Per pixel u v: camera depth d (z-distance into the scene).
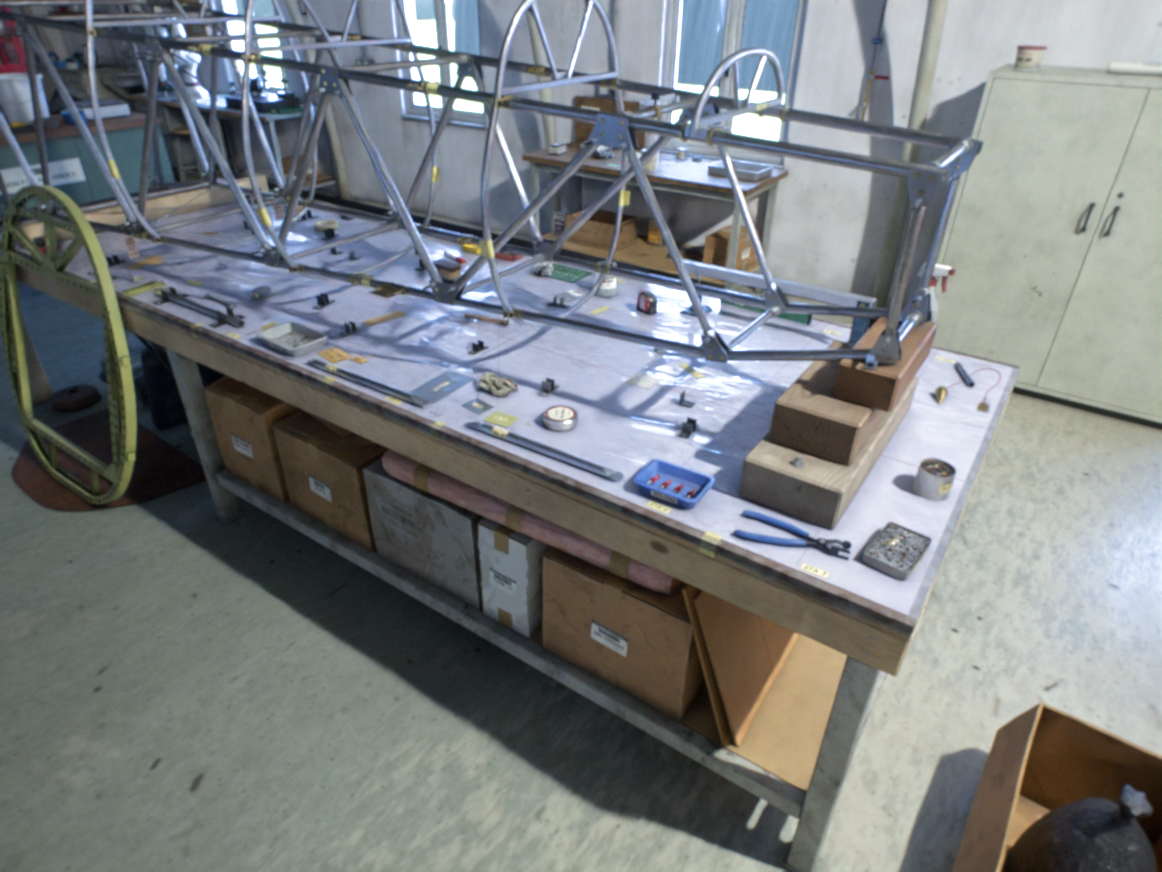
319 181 6.803
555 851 1.760
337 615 2.405
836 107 4.258
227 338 2.208
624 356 2.127
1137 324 3.328
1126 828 1.404
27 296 4.752
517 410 1.854
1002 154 3.344
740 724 1.763
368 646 2.295
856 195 4.402
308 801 1.861
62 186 4.726
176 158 7.235
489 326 2.302
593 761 1.964
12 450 3.221
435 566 2.160
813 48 4.195
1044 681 2.204
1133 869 1.390
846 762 1.478
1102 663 2.264
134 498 2.925
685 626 1.659
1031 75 3.162
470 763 1.956
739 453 1.695
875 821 1.831
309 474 2.361
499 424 1.792
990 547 2.726
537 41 4.788
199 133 7.373
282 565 2.607
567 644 1.940
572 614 1.867
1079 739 1.727
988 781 1.688
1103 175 3.168
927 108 3.768
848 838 1.794
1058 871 1.449
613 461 1.662
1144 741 2.032
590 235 5.015
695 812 1.846
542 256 2.269
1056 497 2.996
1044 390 3.666
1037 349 3.605
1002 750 1.736
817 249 4.675
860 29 4.022
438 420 1.809
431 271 1.951
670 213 5.158
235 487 2.650
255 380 2.190
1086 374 3.530
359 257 2.859
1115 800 1.735
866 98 4.102
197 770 1.931
